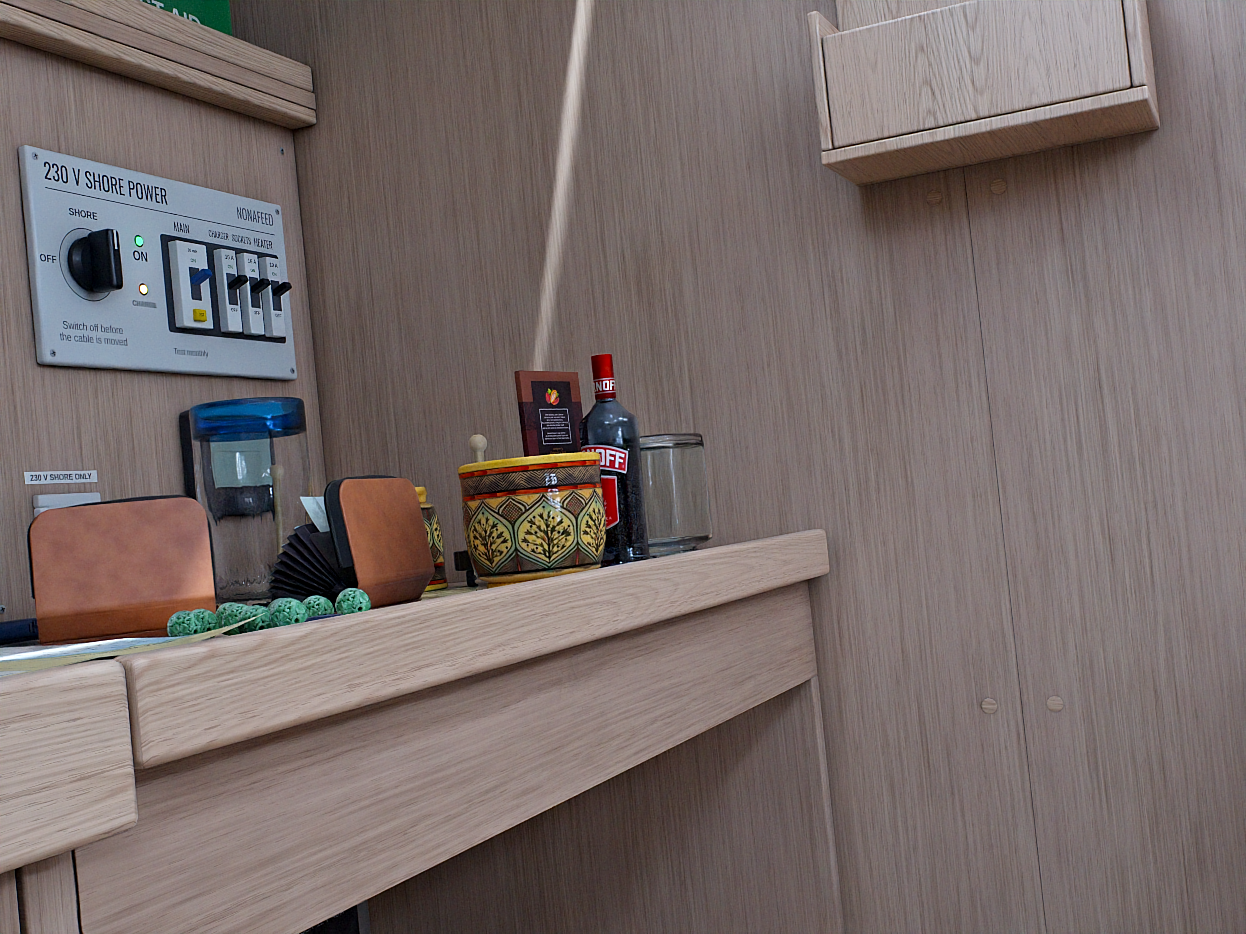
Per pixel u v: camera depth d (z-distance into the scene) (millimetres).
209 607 883
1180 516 1048
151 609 869
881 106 1035
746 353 1188
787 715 1157
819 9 1156
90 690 433
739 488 1193
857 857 1155
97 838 431
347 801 585
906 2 1116
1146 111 991
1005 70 997
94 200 1118
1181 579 1048
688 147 1206
